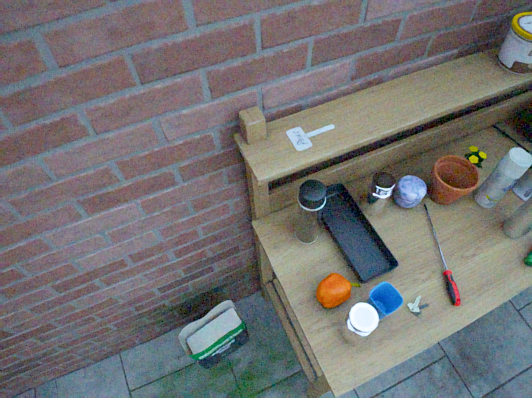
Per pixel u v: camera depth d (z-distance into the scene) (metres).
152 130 0.707
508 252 0.967
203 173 0.873
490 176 0.981
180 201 0.925
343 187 1.051
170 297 1.387
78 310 1.159
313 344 0.848
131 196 0.831
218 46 0.621
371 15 0.709
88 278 1.028
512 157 0.891
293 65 0.726
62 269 0.942
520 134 1.203
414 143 1.081
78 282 1.022
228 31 0.607
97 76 0.571
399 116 0.797
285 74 0.736
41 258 0.867
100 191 0.780
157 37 0.564
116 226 0.900
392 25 0.756
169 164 0.799
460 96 0.831
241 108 0.759
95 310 1.205
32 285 0.939
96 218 0.839
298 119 0.798
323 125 0.787
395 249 0.978
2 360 1.211
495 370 1.566
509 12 0.885
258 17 0.613
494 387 1.528
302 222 0.895
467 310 0.884
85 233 0.865
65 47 0.512
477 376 1.556
